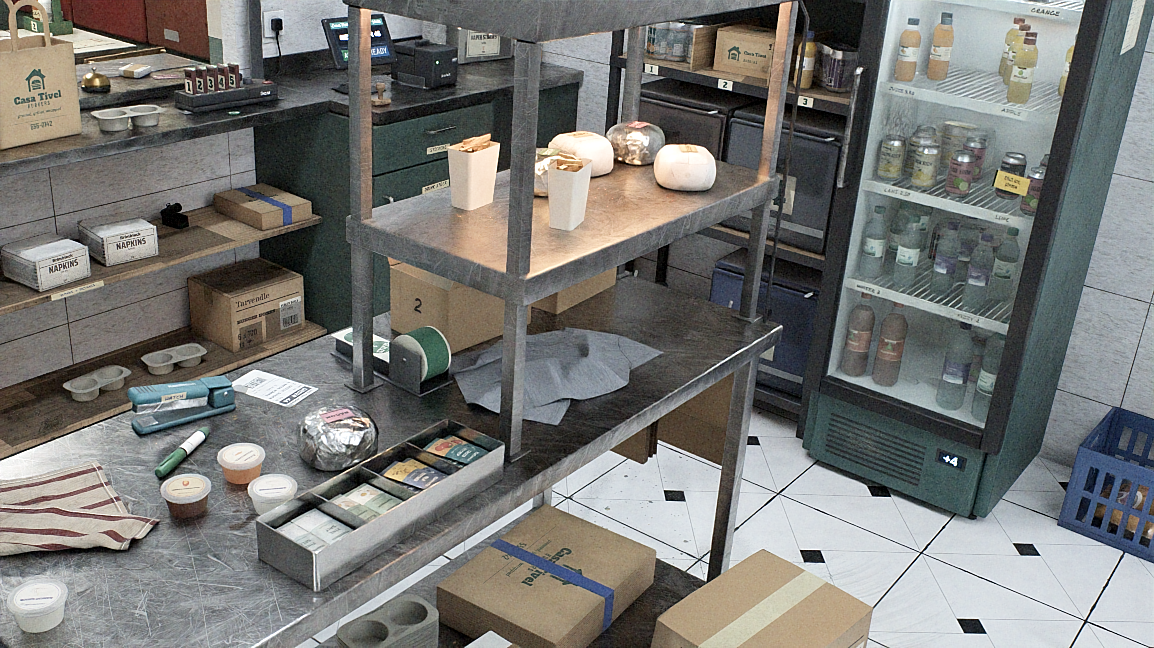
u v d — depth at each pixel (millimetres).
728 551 2524
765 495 3420
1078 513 3426
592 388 1985
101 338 3726
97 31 6311
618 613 2453
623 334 2218
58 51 3041
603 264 1793
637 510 3302
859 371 3490
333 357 2046
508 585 2388
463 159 1861
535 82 1542
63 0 6329
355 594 1459
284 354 2044
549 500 2829
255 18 3757
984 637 2870
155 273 3820
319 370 1996
